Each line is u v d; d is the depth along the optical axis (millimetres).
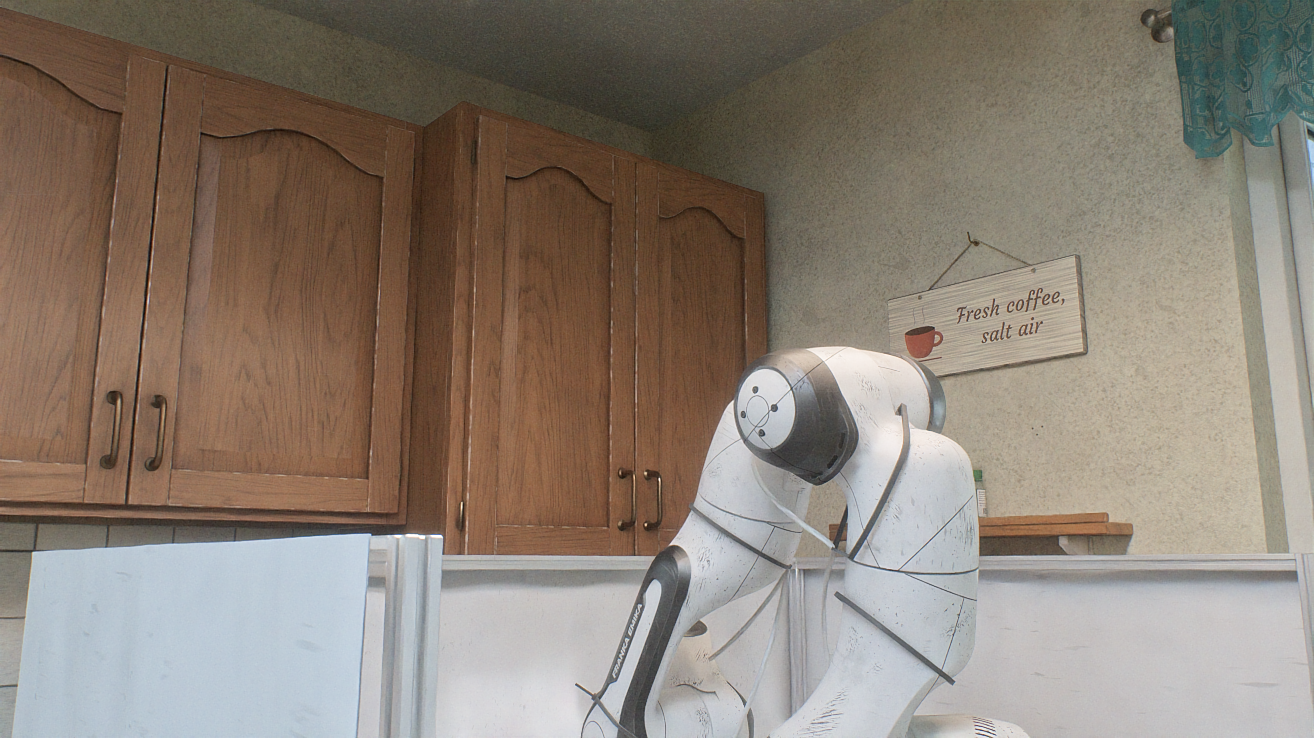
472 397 1780
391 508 1812
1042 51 1874
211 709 640
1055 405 1772
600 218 2018
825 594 997
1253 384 1546
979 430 1882
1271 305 1594
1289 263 1604
